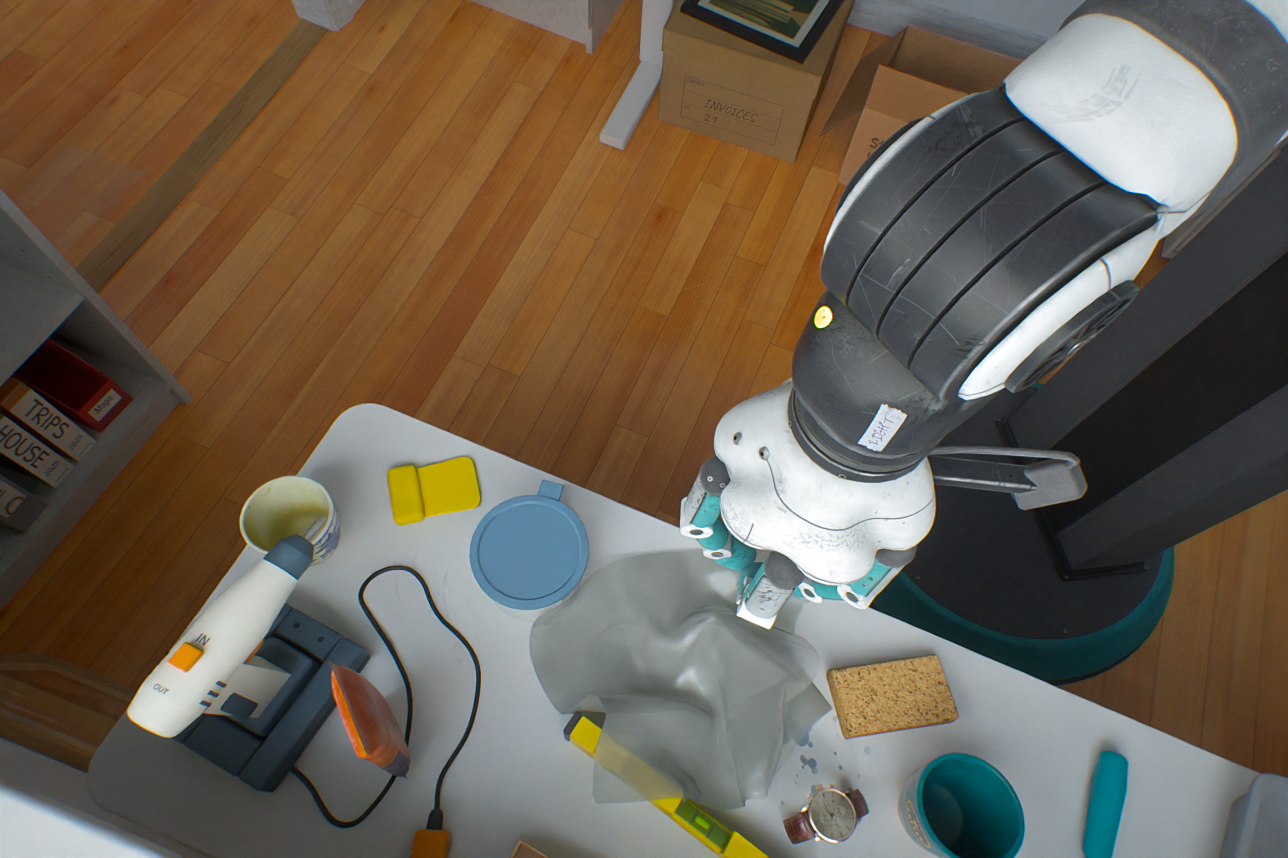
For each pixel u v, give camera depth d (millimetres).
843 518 348
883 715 827
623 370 1907
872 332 270
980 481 378
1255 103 220
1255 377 1065
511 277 2005
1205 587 1746
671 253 2059
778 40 1991
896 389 275
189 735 785
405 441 963
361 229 2041
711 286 2022
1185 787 844
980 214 229
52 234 1982
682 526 438
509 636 871
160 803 796
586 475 1788
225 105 2179
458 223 2066
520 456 1800
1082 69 227
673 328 1964
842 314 283
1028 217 225
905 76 1830
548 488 862
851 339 281
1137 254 231
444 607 881
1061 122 230
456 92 2248
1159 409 1214
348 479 939
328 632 826
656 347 1939
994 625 1418
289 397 1835
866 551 361
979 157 233
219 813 793
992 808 775
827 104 2293
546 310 1969
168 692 650
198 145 2115
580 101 2259
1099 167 227
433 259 2015
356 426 968
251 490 1739
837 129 2257
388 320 1934
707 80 2086
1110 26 228
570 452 1810
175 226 2012
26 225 1342
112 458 1710
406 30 2331
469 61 2298
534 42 2341
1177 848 821
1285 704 1655
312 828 790
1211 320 1115
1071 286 224
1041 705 869
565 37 2355
